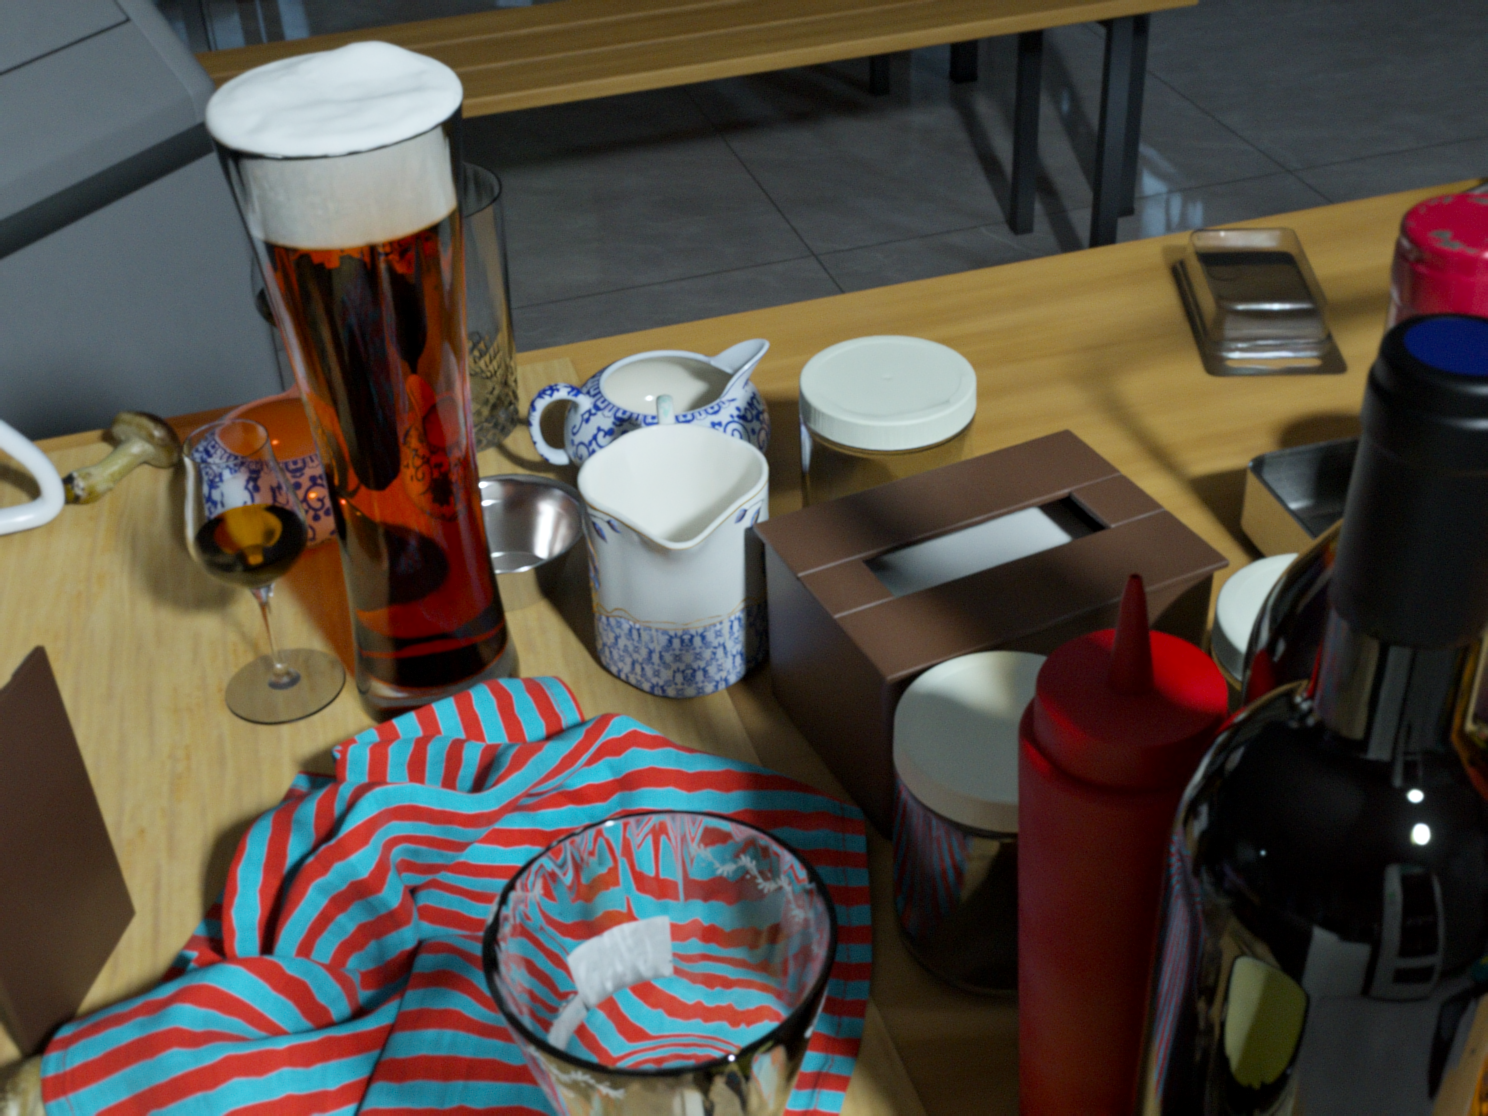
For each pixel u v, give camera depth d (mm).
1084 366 924
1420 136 2983
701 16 2301
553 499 794
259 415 847
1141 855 441
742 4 2331
